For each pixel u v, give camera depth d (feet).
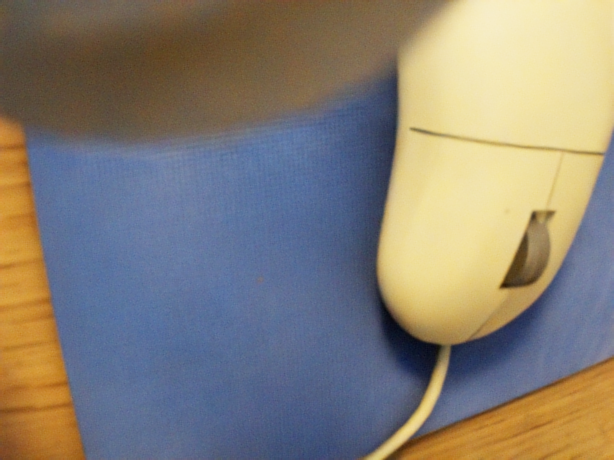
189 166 0.484
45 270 0.468
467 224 0.473
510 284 0.510
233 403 0.544
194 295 0.508
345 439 0.603
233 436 0.551
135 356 0.498
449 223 0.475
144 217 0.478
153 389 0.510
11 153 0.440
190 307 0.509
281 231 0.527
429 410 0.613
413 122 0.480
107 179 0.460
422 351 0.618
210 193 0.495
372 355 0.593
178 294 0.502
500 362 0.667
